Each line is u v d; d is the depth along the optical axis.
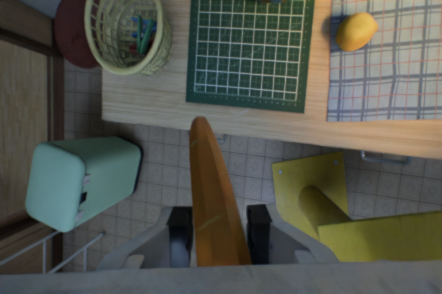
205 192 0.091
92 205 0.983
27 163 1.506
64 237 1.506
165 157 1.349
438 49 0.367
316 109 0.404
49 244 1.420
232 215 0.088
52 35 1.326
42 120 1.463
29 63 1.445
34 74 1.446
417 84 0.375
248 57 0.413
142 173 1.381
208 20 0.419
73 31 0.901
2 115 1.507
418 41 0.370
